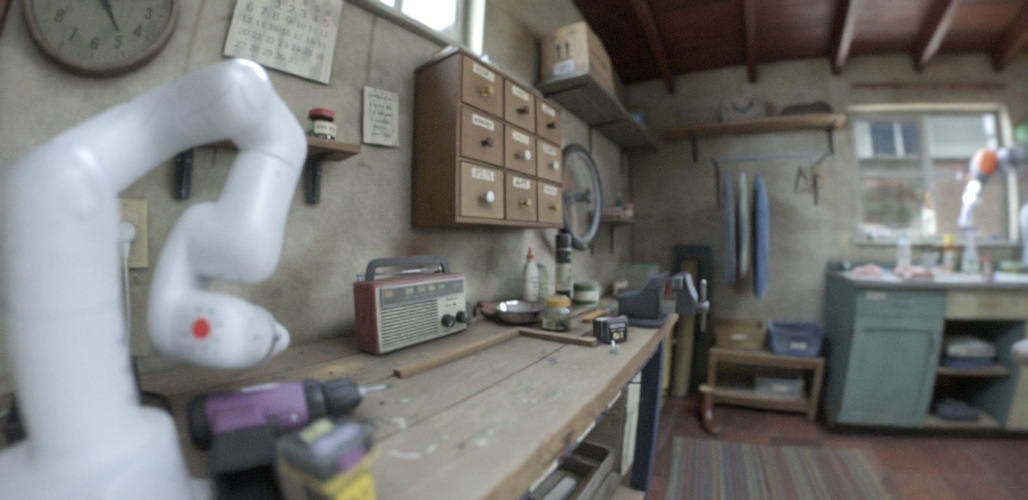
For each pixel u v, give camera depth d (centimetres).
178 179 43.4
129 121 21.1
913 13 103.0
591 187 192.1
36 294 9.1
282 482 21.7
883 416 115.6
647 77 237.5
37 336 9.0
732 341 185.6
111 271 14.0
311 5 59.9
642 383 102.4
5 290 7.9
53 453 8.7
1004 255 100.6
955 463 77.8
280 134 31.9
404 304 63.2
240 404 26.9
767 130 192.7
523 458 29.9
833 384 145.6
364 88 74.4
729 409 184.9
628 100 252.2
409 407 40.1
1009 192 98.9
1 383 18.8
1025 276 80.5
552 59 137.0
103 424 11.7
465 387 47.1
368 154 78.3
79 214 11.3
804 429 145.8
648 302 81.5
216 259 26.5
